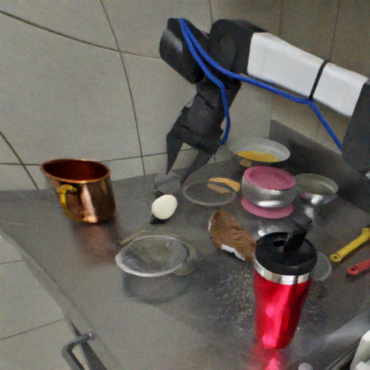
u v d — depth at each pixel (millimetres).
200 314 537
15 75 632
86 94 685
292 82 528
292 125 1006
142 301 532
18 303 811
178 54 542
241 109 951
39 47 633
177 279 583
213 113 585
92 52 667
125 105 735
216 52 509
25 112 653
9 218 612
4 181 682
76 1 638
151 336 488
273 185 791
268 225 767
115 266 575
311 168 982
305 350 526
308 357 510
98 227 641
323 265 698
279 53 507
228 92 567
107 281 547
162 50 544
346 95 514
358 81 501
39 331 878
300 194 836
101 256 586
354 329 573
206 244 670
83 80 674
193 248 653
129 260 555
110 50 681
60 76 656
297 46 889
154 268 591
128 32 686
